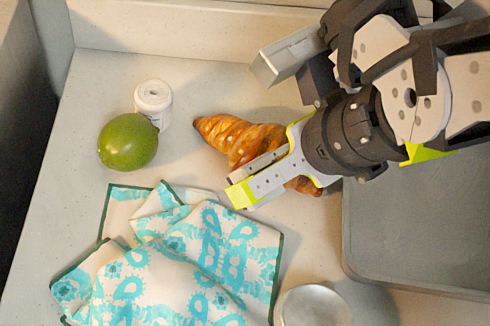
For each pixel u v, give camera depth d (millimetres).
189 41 614
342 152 388
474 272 495
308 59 395
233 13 569
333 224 524
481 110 250
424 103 281
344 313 454
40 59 648
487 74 241
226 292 474
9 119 566
